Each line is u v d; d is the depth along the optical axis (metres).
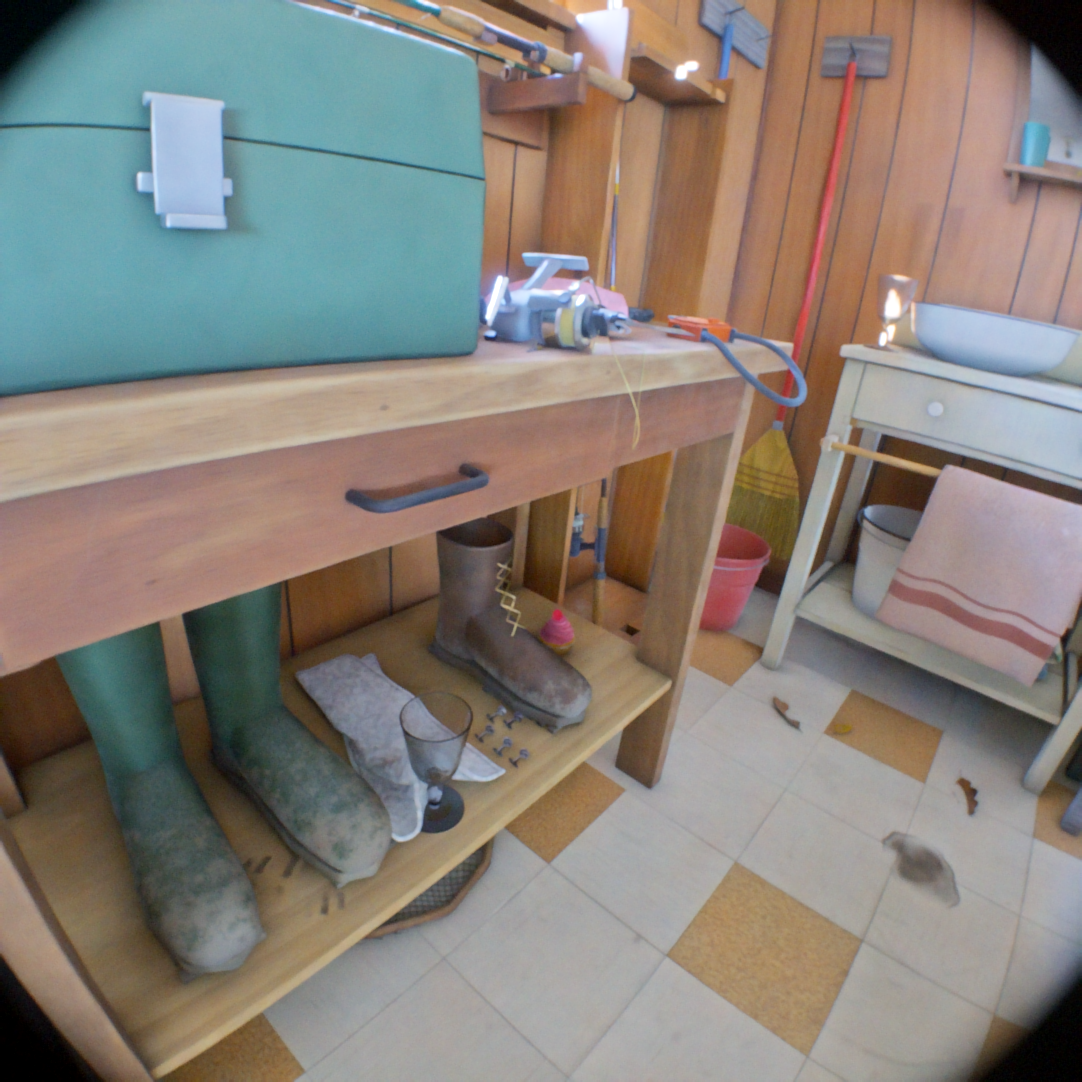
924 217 1.380
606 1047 0.719
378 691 0.918
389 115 0.326
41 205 0.226
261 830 0.688
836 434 1.286
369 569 1.081
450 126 0.356
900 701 1.447
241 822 0.695
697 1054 0.714
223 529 0.340
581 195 1.018
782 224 1.613
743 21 1.314
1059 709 1.135
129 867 0.616
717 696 1.417
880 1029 0.739
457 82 0.351
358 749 0.805
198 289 0.288
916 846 1.042
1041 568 1.029
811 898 0.940
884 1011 0.763
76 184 0.233
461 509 0.483
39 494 0.262
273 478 0.353
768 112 1.547
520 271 1.107
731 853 1.017
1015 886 0.954
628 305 1.393
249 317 0.312
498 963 0.815
